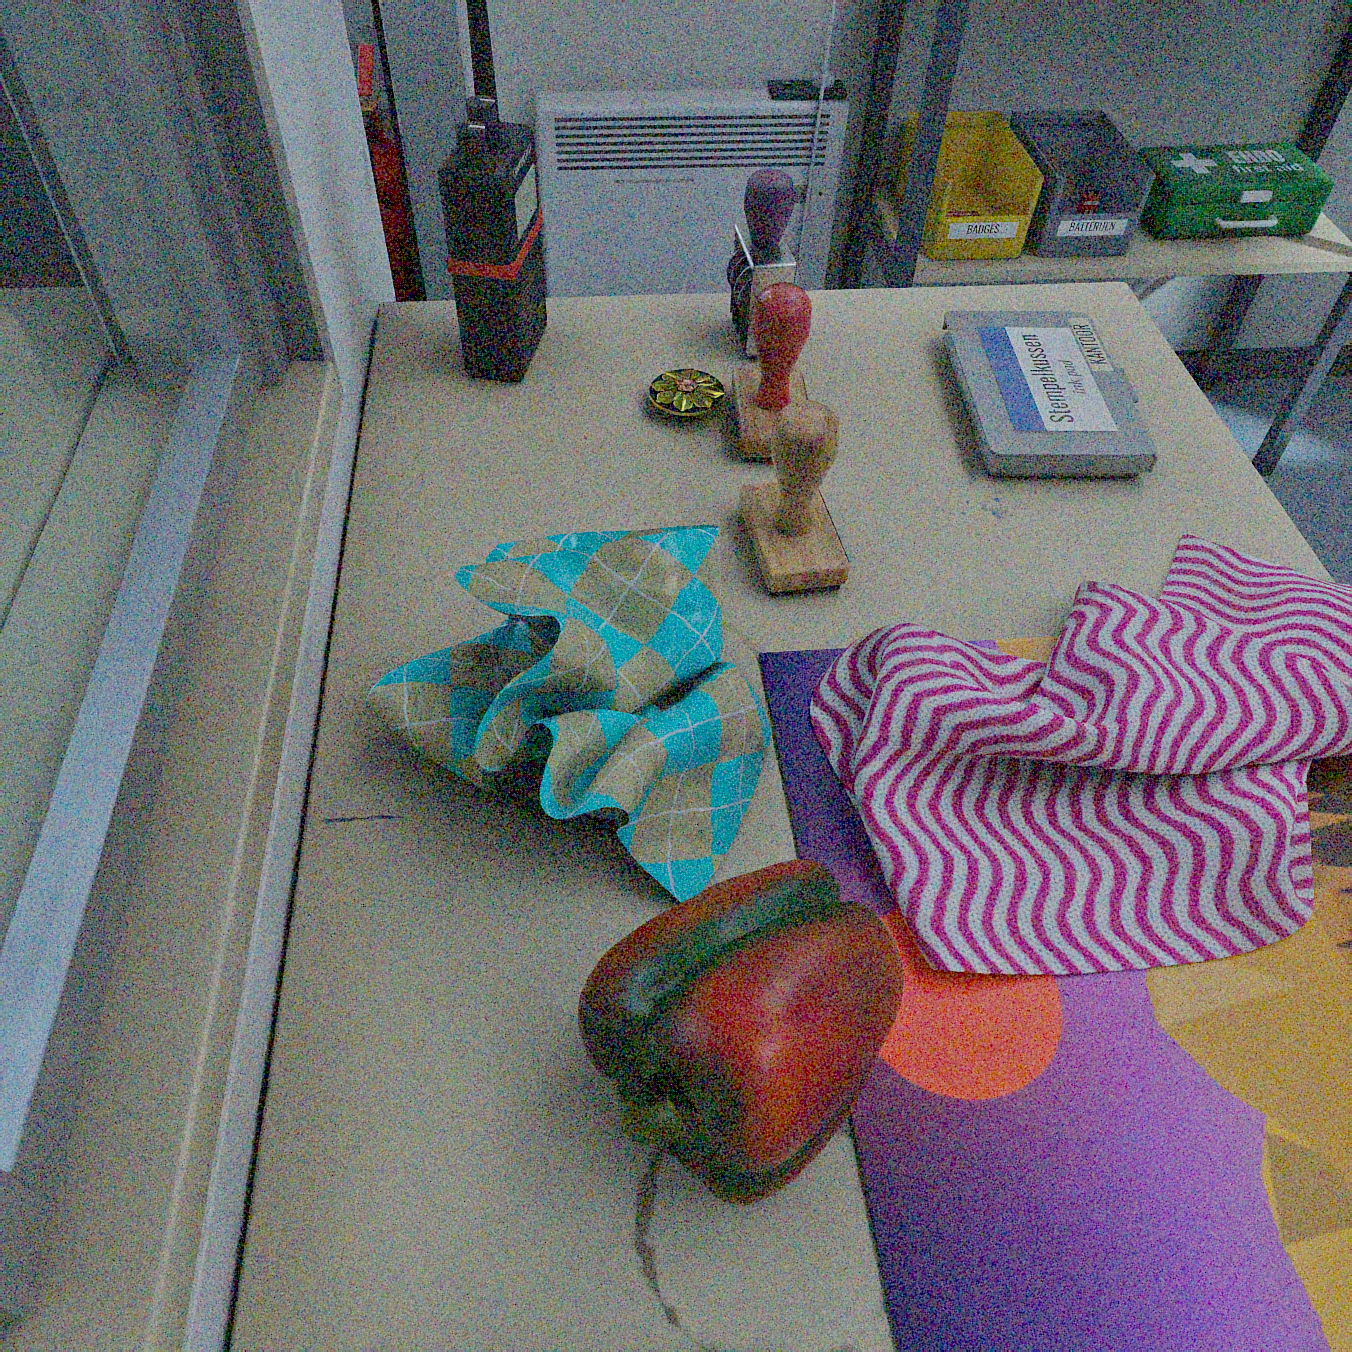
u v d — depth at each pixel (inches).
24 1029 10.28
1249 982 14.07
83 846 11.58
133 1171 10.72
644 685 14.98
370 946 14.13
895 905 14.65
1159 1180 12.45
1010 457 20.19
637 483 20.33
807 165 68.15
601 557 15.26
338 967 13.93
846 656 16.68
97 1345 9.76
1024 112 68.78
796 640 17.85
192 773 13.80
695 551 15.33
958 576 18.94
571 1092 12.99
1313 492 78.97
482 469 20.47
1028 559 19.28
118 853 11.97
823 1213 12.19
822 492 20.31
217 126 16.26
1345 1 67.20
